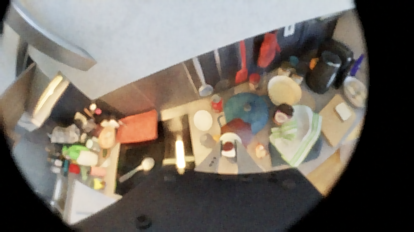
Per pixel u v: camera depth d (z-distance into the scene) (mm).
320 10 50
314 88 351
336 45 251
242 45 392
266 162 294
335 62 205
